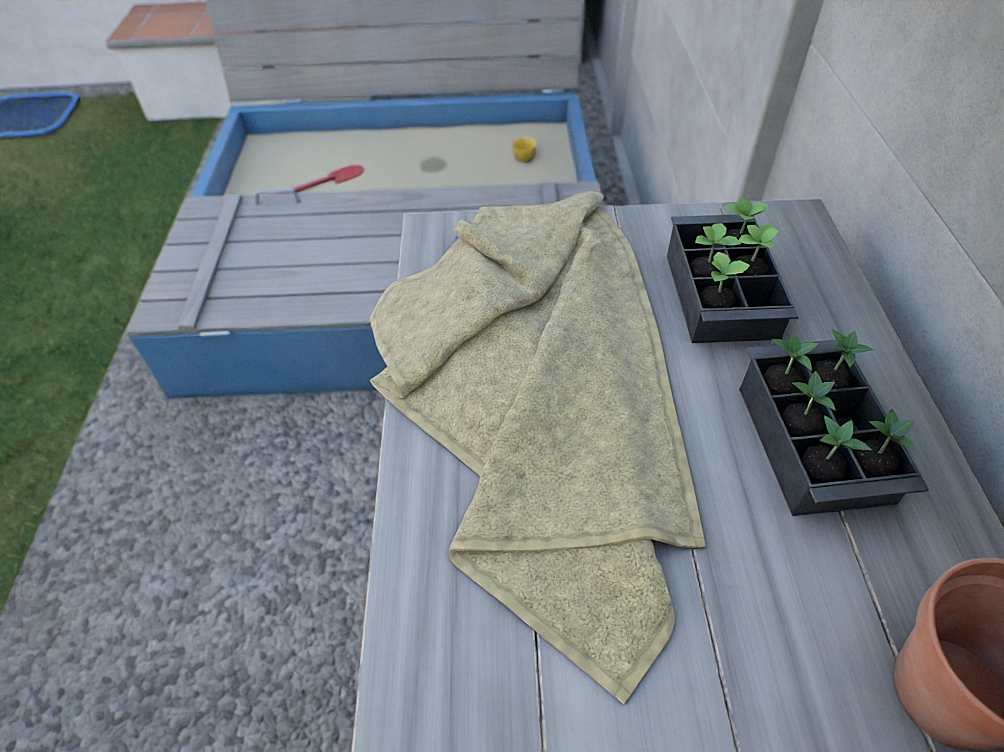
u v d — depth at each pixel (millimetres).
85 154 2598
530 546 584
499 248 786
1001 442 683
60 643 1402
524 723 503
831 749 487
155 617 1435
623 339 739
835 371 650
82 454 1707
